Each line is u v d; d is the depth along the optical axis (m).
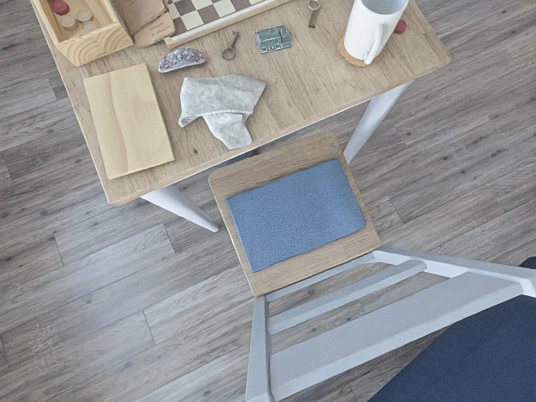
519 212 1.211
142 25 0.483
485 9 1.425
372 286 0.486
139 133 0.445
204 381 1.051
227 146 0.448
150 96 0.458
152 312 1.098
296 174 0.731
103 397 1.035
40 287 1.110
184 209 0.704
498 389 0.622
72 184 1.198
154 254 1.144
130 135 0.444
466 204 1.214
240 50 0.497
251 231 0.698
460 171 1.245
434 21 1.407
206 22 0.495
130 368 1.055
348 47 0.481
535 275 0.307
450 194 1.222
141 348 1.070
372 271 1.147
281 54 0.497
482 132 1.286
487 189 1.230
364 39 0.444
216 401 1.038
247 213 0.708
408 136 1.275
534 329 0.697
